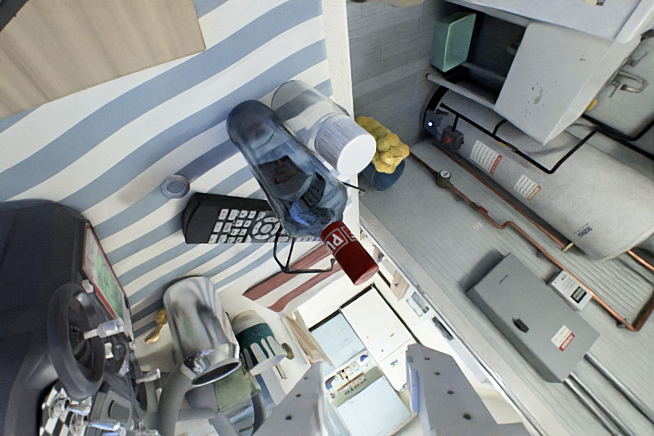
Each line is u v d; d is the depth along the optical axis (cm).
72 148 13.3
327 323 429.9
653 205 90.9
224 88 16.5
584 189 108.3
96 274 15.4
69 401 8.5
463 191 173.0
